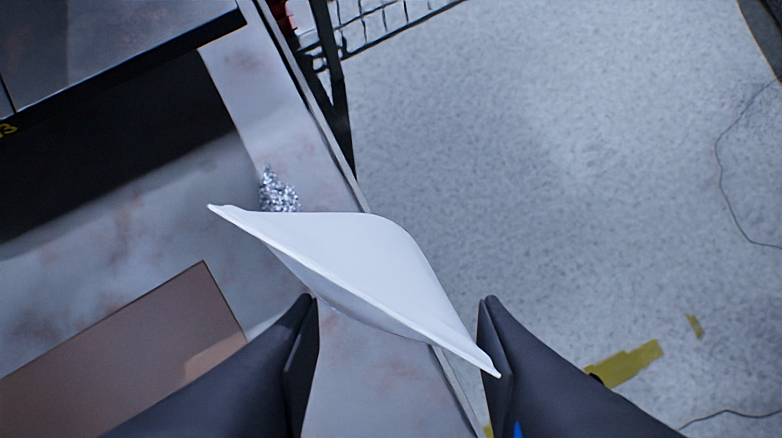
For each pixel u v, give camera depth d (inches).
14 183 16.08
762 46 52.58
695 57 52.45
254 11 16.93
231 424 3.04
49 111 11.24
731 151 50.86
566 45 52.79
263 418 3.29
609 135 51.23
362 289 4.03
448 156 51.04
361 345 15.20
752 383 47.36
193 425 2.97
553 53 52.66
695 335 48.08
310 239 4.39
